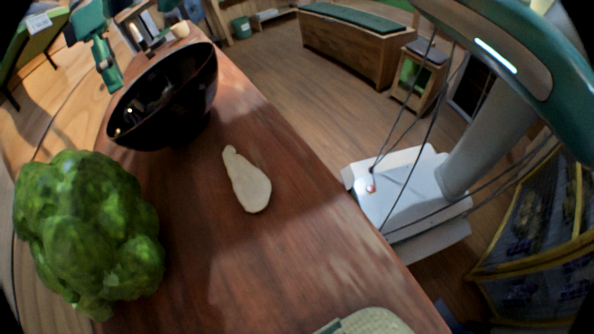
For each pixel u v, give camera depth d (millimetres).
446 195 638
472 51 132
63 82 178
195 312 113
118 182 94
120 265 75
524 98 90
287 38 1986
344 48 1299
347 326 75
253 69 1720
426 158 747
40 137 113
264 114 195
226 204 153
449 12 116
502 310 391
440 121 1080
